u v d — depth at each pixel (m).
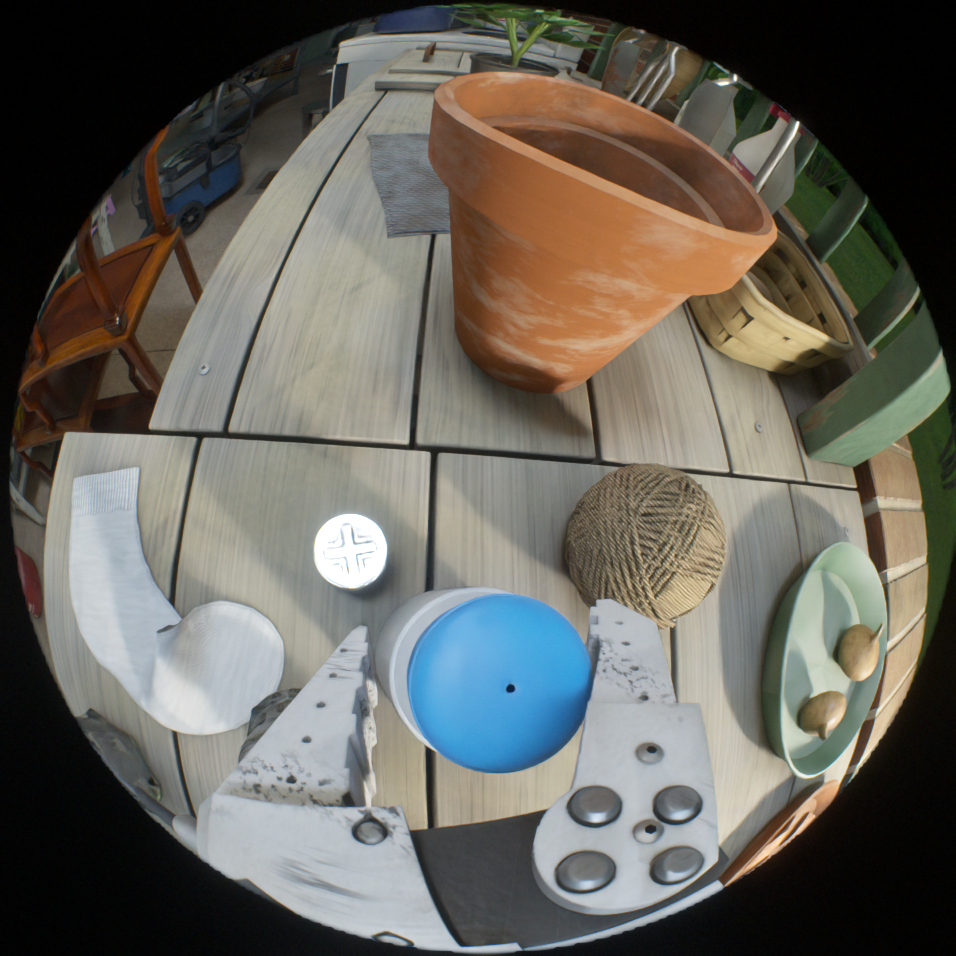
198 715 0.133
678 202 0.171
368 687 0.087
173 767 0.122
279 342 0.213
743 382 0.278
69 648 0.122
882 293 0.214
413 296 0.242
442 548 0.192
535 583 0.194
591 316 0.154
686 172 0.163
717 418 0.262
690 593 0.144
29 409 0.423
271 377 0.205
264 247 0.238
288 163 0.283
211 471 0.181
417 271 0.250
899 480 0.284
